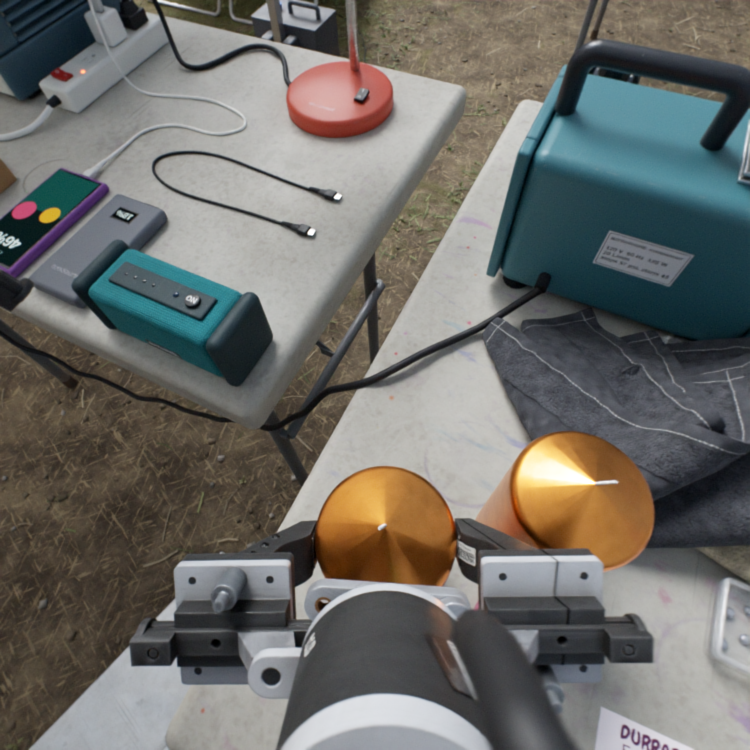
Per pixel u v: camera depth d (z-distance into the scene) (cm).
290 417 52.6
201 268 49.3
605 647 16.0
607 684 30.6
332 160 56.9
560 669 17.3
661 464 30.9
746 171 30.9
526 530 22.9
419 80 64.4
